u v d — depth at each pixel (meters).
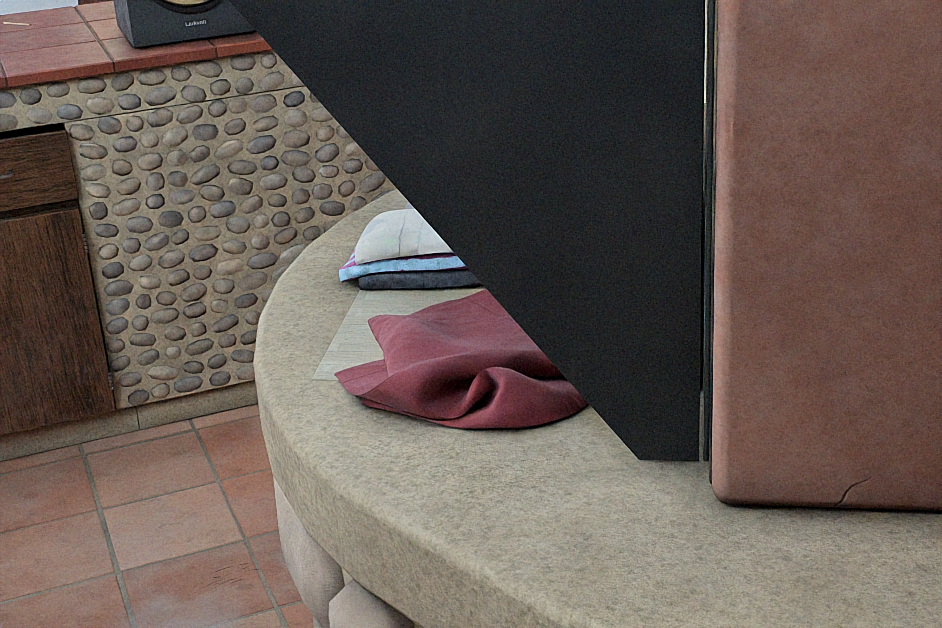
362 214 1.790
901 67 0.962
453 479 1.194
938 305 1.028
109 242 3.440
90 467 3.515
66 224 3.363
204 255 3.532
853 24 0.955
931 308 1.030
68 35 3.530
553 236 1.129
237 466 3.477
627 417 1.187
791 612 1.004
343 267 1.579
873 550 1.067
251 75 3.416
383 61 1.091
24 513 3.337
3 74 3.219
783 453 1.096
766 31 0.965
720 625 0.996
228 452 3.542
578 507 1.144
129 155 3.380
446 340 1.382
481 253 1.145
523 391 1.262
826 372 1.063
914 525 1.094
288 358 1.425
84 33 3.541
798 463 1.098
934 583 1.026
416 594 1.152
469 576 1.087
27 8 3.969
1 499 3.399
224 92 3.403
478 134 1.104
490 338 1.417
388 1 1.071
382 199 1.837
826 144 0.991
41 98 3.259
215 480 3.424
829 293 1.037
